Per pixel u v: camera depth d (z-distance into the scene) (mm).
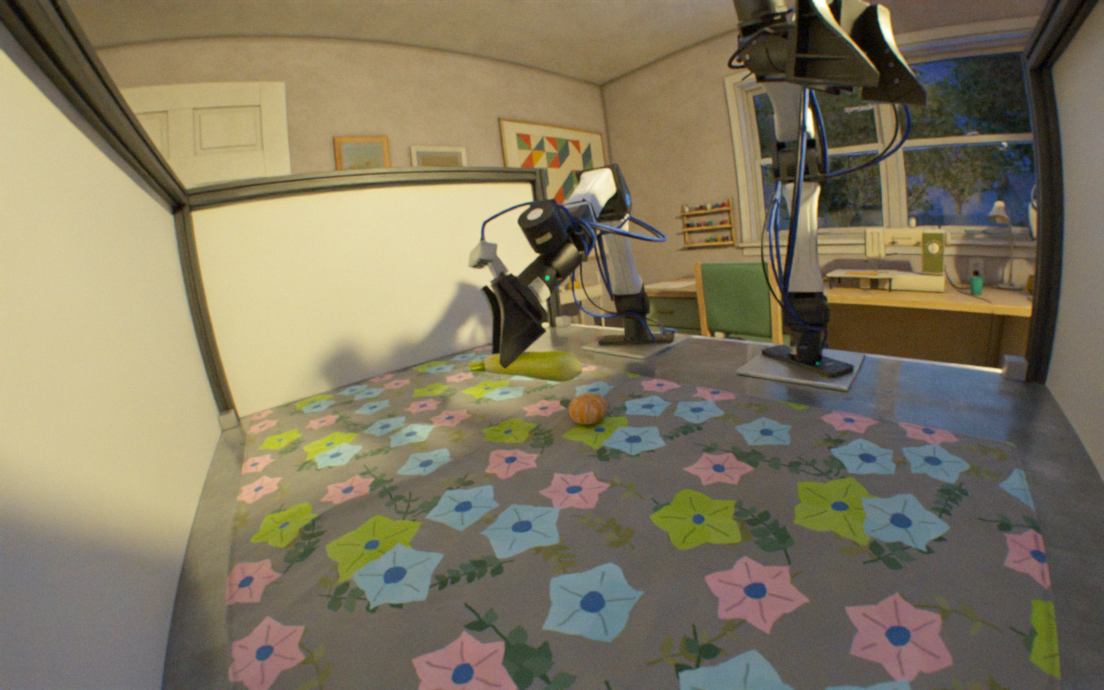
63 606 104
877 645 174
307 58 1490
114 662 123
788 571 260
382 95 1799
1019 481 251
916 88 227
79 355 211
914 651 158
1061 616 119
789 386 616
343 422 705
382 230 999
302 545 349
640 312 984
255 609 254
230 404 748
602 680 202
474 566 320
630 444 512
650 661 211
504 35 1922
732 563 283
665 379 740
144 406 338
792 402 556
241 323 782
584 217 608
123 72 913
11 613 64
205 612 240
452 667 218
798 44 252
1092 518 167
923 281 1343
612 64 2471
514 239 1293
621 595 272
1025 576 163
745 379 679
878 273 1542
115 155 312
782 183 585
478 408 710
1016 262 1219
